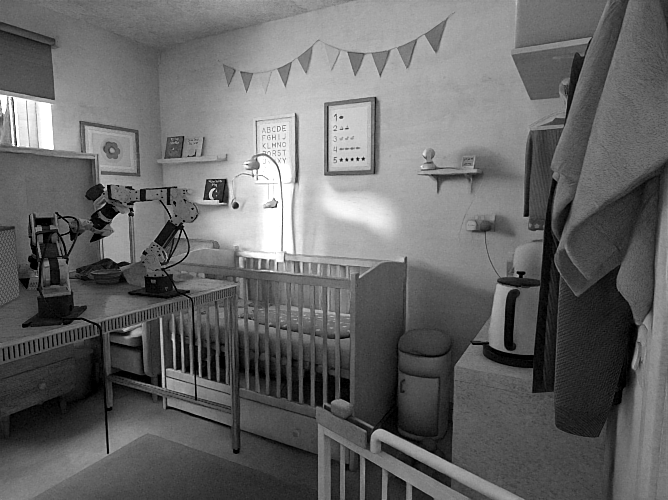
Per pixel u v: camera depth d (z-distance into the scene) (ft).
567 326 2.677
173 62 10.451
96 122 9.412
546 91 6.229
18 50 7.991
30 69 8.174
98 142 9.441
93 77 9.302
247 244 9.876
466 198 7.456
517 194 7.063
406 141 7.870
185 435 7.379
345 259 8.453
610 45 2.143
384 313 7.144
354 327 6.149
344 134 8.415
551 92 6.286
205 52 9.943
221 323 7.771
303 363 6.770
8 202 6.696
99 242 7.920
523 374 3.619
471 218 7.340
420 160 7.779
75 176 7.610
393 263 7.387
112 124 9.738
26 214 6.944
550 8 4.493
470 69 7.230
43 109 8.701
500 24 6.949
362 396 6.535
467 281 7.579
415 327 8.120
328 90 8.529
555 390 2.801
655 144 1.737
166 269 5.885
